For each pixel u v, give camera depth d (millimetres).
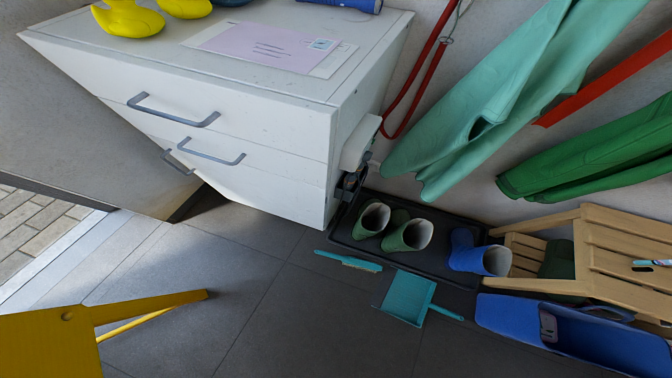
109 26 293
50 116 503
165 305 642
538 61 317
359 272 952
